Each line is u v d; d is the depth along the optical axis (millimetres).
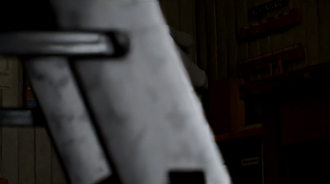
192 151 704
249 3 4159
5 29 688
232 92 3656
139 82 706
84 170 1075
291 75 1938
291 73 1938
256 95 2043
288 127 2008
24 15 1013
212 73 4378
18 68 3920
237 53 4221
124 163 691
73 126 1083
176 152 701
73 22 704
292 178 3370
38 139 3911
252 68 4062
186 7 4520
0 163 3793
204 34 4466
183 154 702
